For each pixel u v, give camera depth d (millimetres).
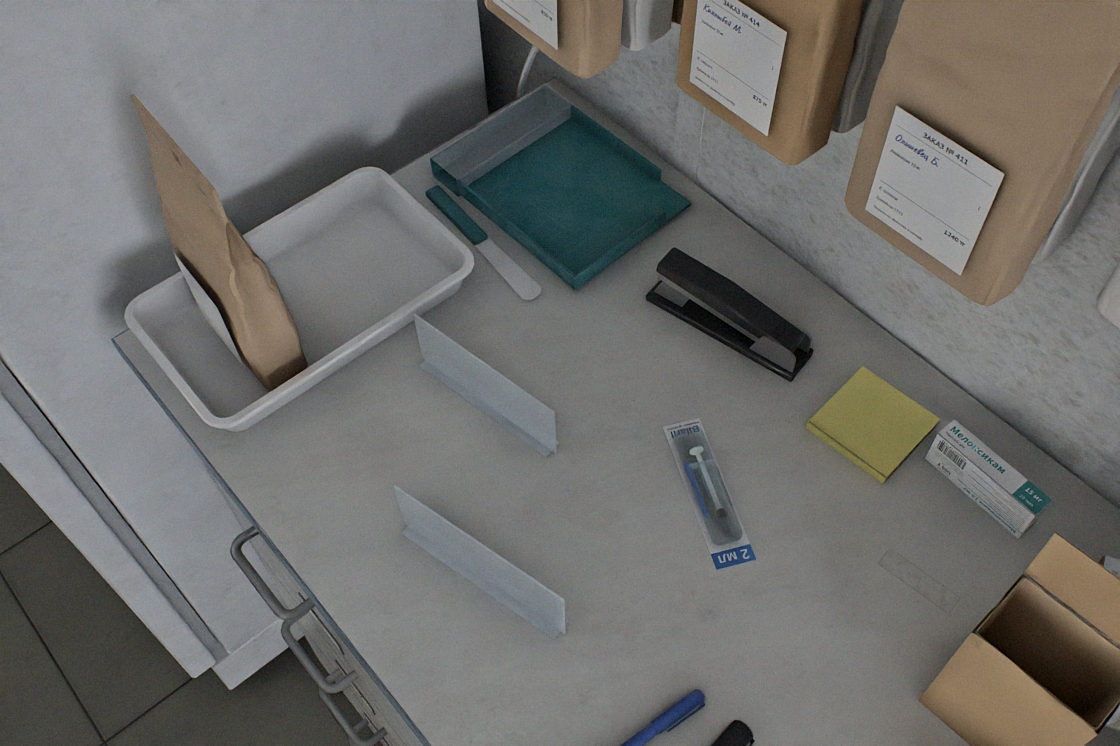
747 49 709
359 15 1002
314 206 1012
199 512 1325
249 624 1580
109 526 1240
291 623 1187
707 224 1028
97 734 1671
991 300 673
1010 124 593
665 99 1026
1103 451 839
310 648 1740
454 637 806
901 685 779
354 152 1110
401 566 839
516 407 918
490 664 794
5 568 1830
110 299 1019
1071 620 676
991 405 910
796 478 875
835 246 952
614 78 1074
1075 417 841
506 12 829
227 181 1023
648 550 842
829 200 923
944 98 615
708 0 713
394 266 1002
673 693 779
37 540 1857
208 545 1383
